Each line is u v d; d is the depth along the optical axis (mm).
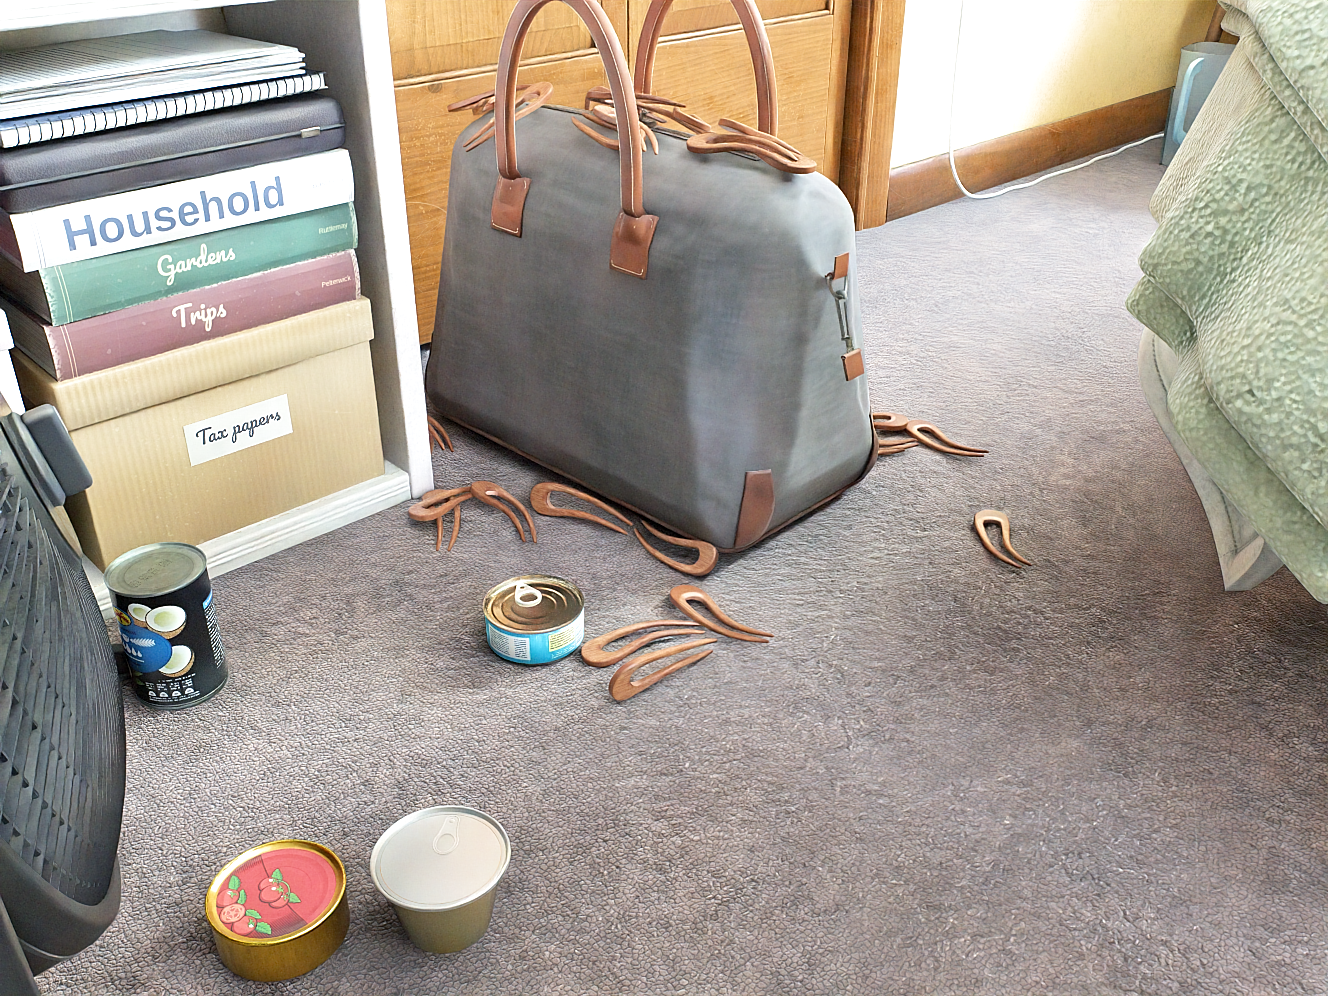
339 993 764
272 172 1060
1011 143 2269
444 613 1111
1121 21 2393
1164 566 1181
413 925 772
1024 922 813
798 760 947
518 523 1223
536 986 769
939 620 1104
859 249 1973
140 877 844
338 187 1105
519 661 1040
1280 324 789
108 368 1036
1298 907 825
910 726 981
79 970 778
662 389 1151
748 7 1171
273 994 763
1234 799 912
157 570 973
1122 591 1145
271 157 1055
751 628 1081
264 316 1114
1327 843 874
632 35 1626
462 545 1210
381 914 817
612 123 1169
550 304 1229
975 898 830
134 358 1048
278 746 958
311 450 1199
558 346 1236
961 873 849
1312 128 779
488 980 773
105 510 1077
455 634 1084
